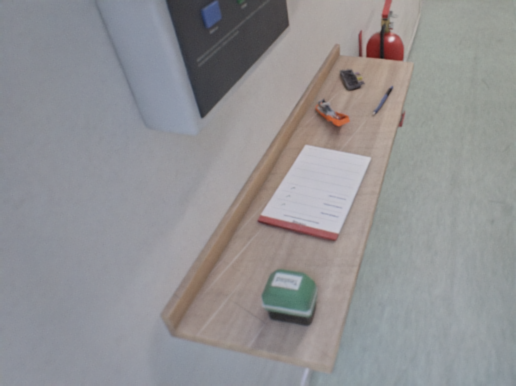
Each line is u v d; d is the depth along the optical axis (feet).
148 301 1.750
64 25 1.233
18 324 1.196
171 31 1.359
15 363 1.201
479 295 5.294
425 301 5.225
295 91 3.158
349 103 3.426
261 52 1.987
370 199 2.559
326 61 3.763
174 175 1.826
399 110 3.347
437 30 11.974
